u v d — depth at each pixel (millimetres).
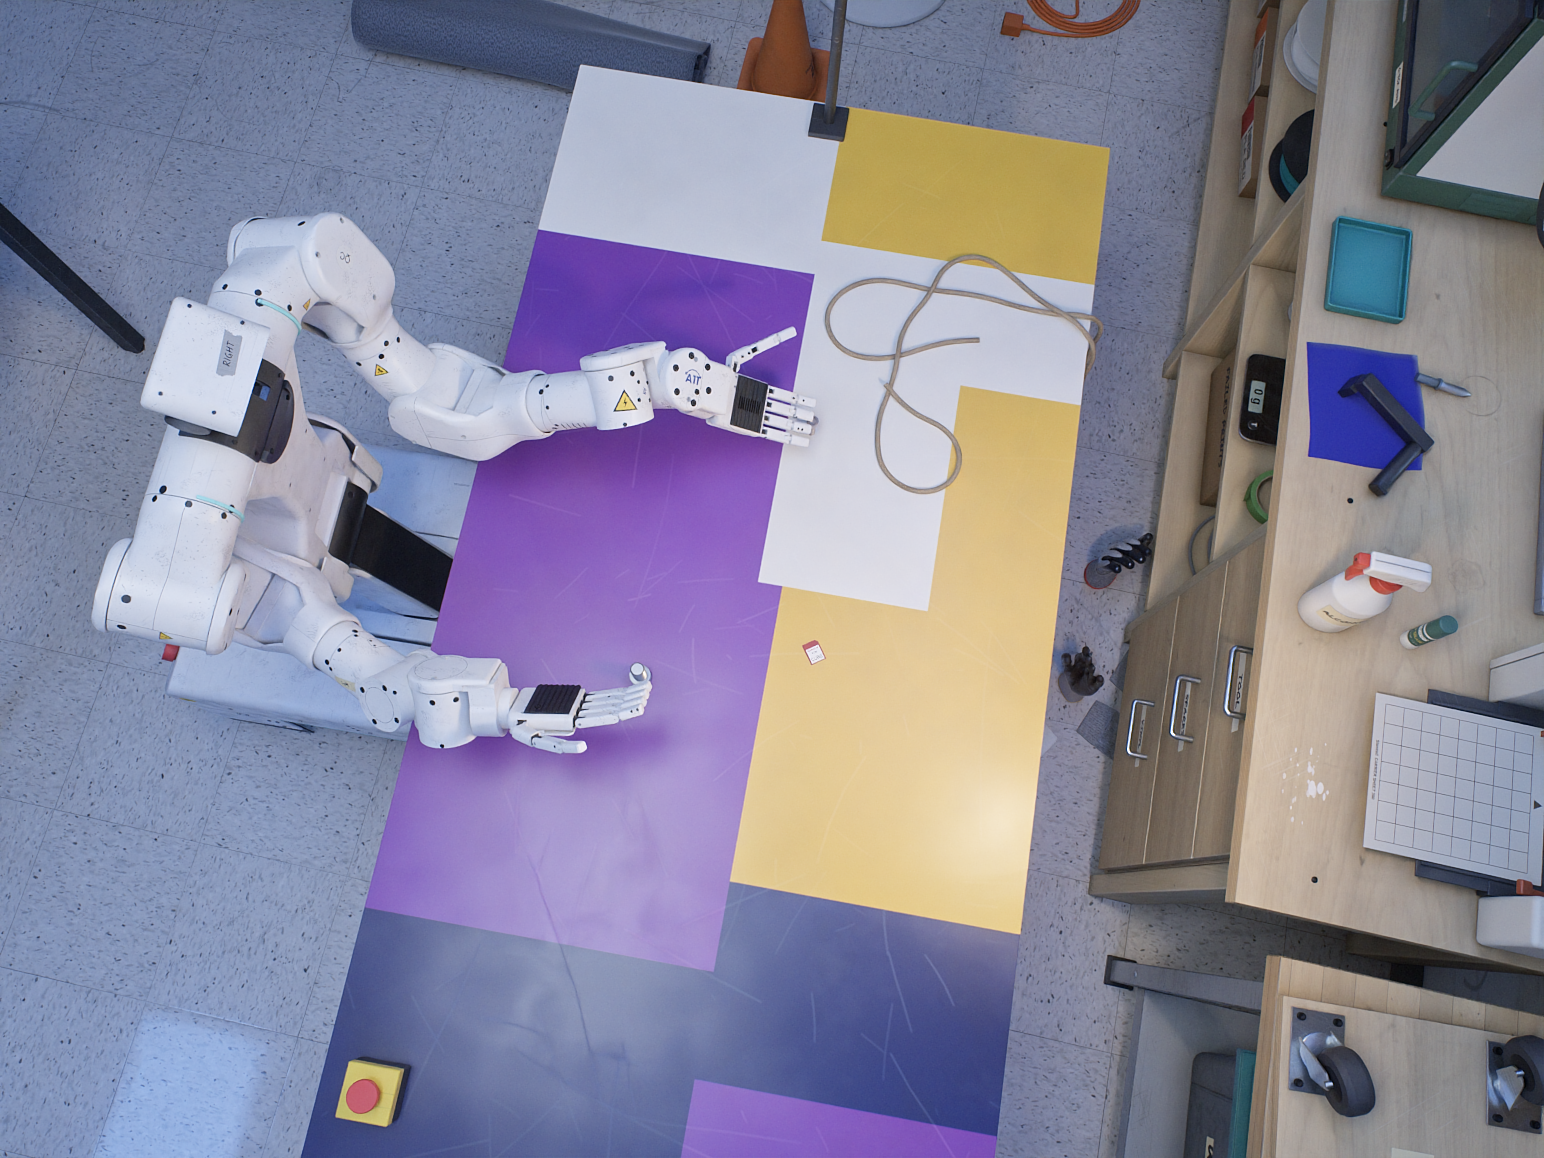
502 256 2771
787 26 2617
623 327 1908
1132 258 2788
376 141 2848
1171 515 2476
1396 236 1790
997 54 2931
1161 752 2066
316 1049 2319
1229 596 1894
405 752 1728
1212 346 2534
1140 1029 2157
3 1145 2269
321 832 2426
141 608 1323
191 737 2474
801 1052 1628
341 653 1580
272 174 2822
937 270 1941
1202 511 2479
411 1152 1590
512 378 1636
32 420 2653
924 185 1982
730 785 1721
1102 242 2798
